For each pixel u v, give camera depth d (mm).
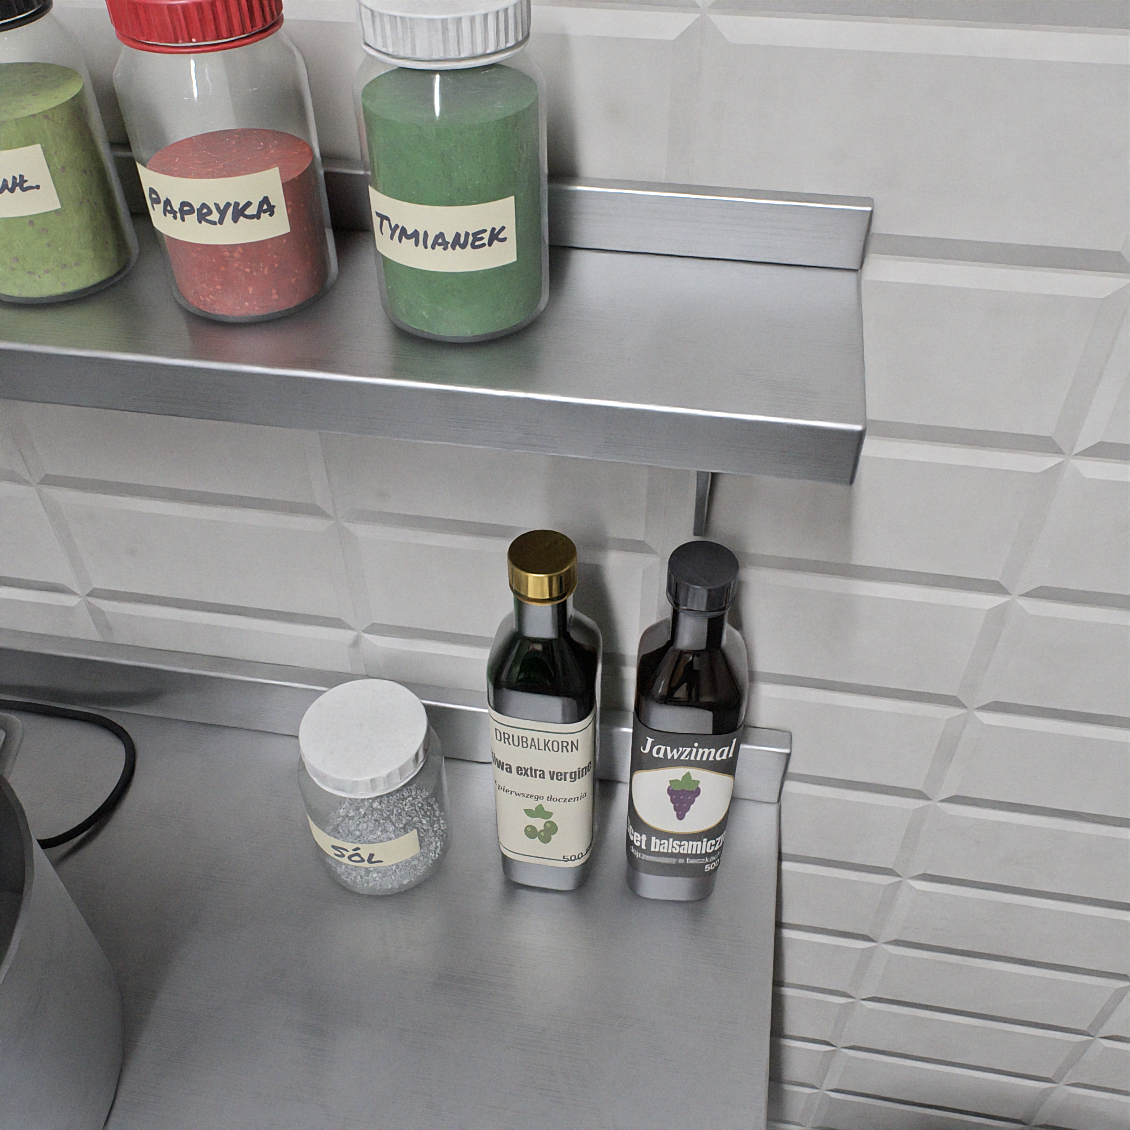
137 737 808
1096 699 670
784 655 691
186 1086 628
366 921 701
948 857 806
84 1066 583
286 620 751
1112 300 498
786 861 845
